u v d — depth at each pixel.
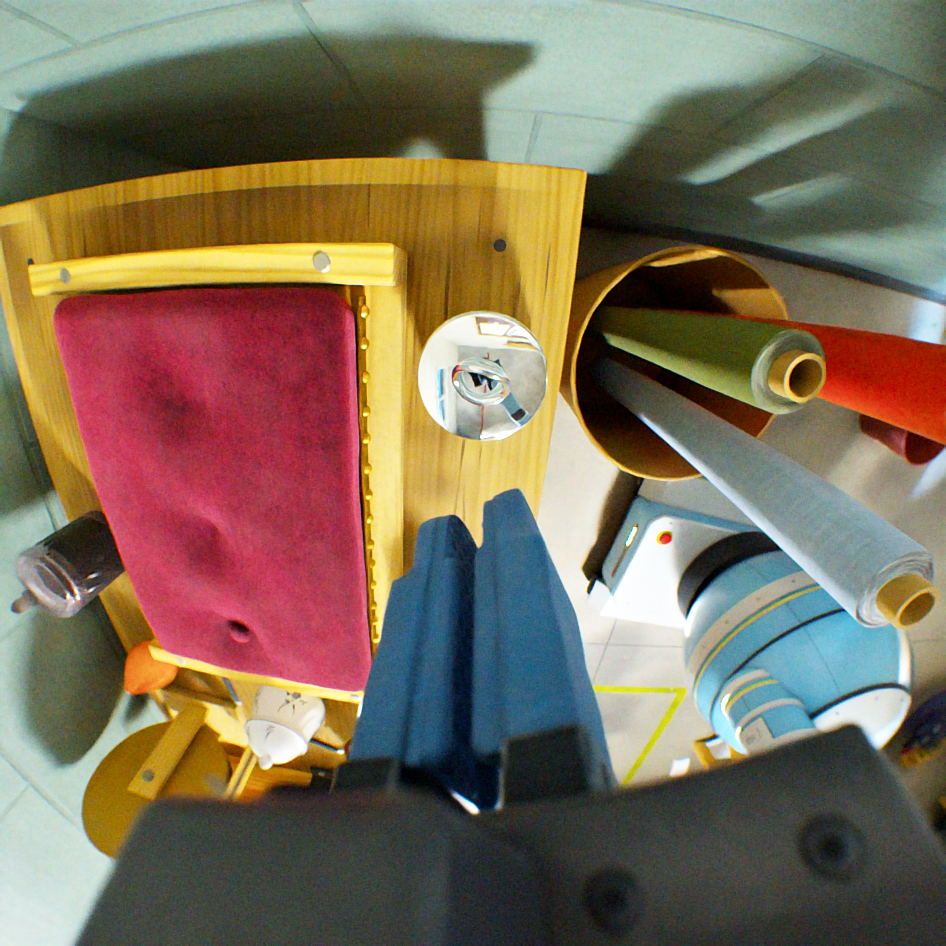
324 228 0.284
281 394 0.271
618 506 1.244
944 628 1.376
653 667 1.536
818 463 1.124
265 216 0.282
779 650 0.660
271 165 0.266
